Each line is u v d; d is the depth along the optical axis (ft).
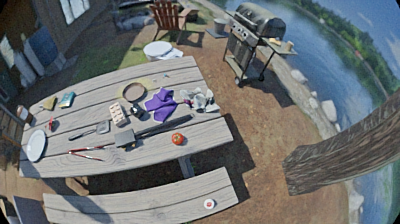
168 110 2.154
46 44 3.704
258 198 3.502
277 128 5.065
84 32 9.261
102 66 6.128
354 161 1.490
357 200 2.522
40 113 1.722
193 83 2.654
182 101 2.389
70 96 2.046
